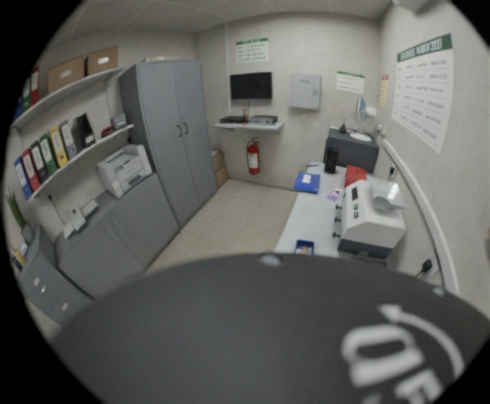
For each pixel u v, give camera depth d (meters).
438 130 0.383
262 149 2.222
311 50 1.296
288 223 0.884
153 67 0.928
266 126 1.721
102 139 0.820
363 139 1.291
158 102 1.138
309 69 1.436
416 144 0.586
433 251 0.346
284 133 1.983
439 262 0.301
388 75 0.895
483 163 0.152
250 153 2.122
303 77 1.448
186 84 1.356
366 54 1.093
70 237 0.607
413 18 0.252
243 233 1.806
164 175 1.446
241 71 1.686
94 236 0.753
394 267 0.609
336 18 0.953
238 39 1.430
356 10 0.741
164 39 1.126
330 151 1.181
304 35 1.208
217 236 1.767
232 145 2.356
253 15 1.179
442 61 0.225
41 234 0.334
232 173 2.654
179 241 1.684
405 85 0.634
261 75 1.584
